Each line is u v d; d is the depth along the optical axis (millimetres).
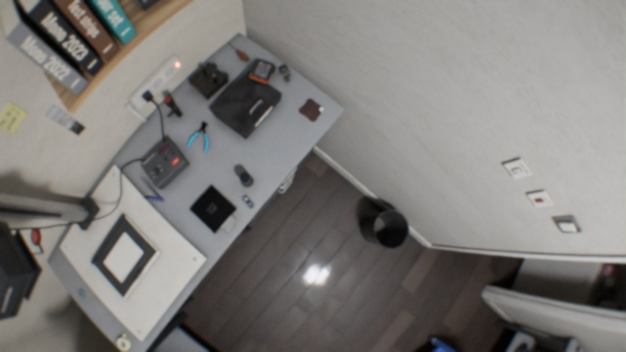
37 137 451
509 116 518
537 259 1721
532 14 292
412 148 961
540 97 409
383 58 681
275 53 1041
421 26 504
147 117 876
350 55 763
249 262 1606
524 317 1436
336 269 1677
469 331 1737
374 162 1300
